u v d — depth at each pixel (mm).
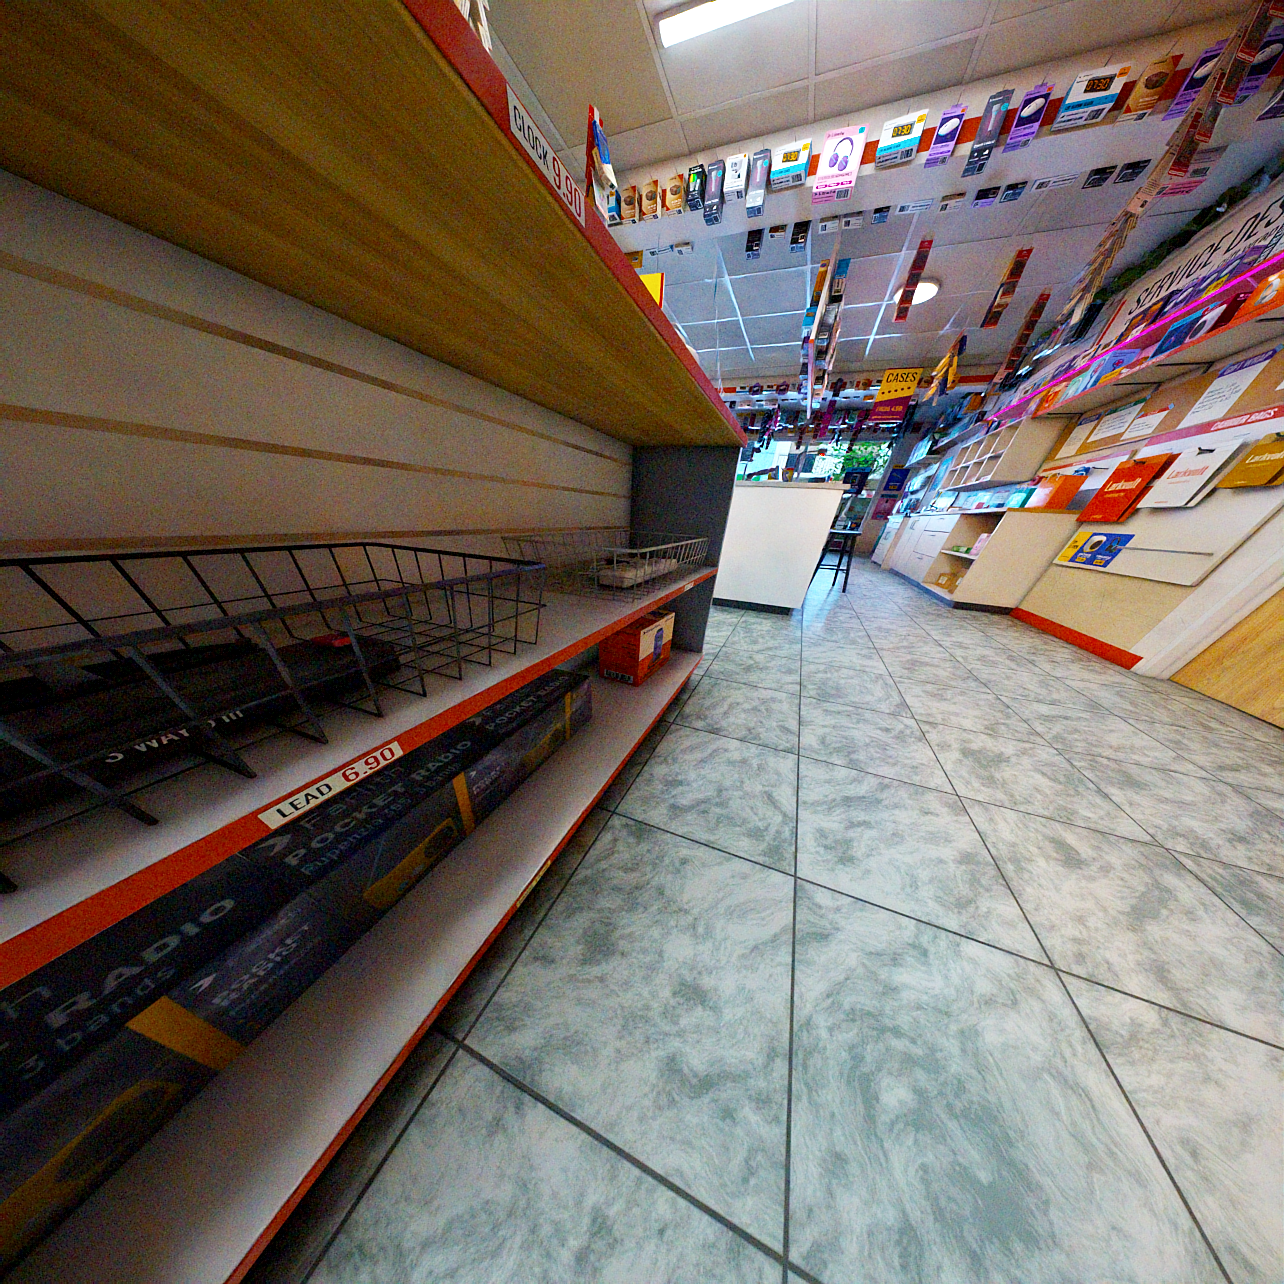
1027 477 2635
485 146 155
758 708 1018
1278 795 793
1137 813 714
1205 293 1534
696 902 498
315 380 312
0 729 99
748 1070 350
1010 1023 395
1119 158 1431
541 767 587
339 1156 290
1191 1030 399
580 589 586
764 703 1048
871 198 1675
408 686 253
